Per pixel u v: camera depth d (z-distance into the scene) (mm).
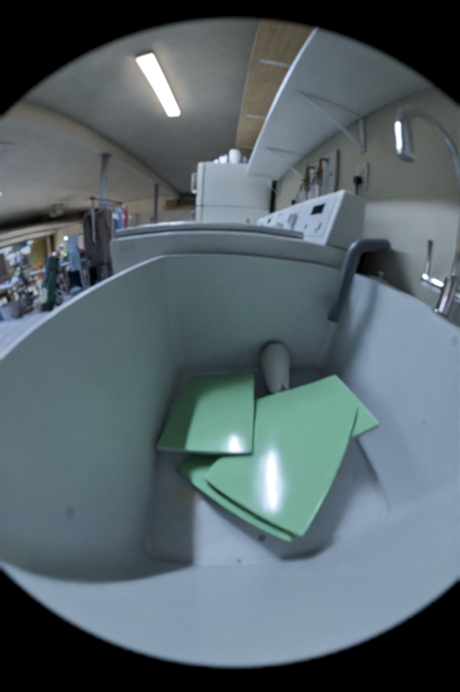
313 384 383
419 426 187
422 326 209
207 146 2059
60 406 103
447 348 156
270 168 990
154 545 150
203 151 2259
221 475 231
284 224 733
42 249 5596
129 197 4997
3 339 1342
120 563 73
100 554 64
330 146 457
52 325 102
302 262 401
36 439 69
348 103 158
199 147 2079
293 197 999
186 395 410
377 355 320
